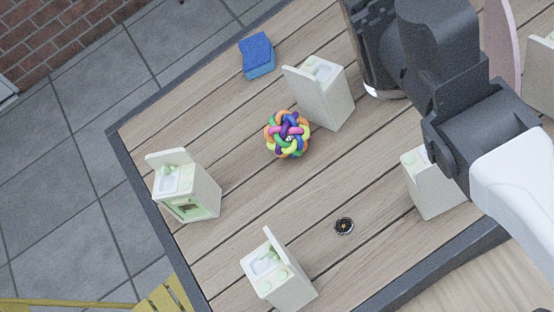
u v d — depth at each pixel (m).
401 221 0.787
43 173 2.283
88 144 2.267
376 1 0.432
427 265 0.744
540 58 0.700
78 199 2.144
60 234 2.091
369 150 0.860
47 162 2.305
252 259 0.722
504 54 0.605
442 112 0.404
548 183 0.344
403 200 0.800
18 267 2.090
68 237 2.070
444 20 0.343
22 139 2.433
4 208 2.269
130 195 2.059
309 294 0.759
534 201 0.344
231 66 1.051
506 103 0.379
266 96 0.986
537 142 0.359
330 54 0.978
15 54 2.437
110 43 2.527
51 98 2.494
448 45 0.349
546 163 0.350
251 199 0.895
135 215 2.005
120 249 1.958
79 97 2.429
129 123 1.078
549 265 0.345
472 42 0.356
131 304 1.265
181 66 2.286
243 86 1.016
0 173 2.380
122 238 1.977
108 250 1.973
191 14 2.419
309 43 1.008
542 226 0.336
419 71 0.391
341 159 0.870
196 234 0.901
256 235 0.861
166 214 0.942
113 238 1.994
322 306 0.770
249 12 2.291
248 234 0.867
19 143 2.428
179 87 1.075
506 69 0.614
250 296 0.815
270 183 0.896
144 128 1.057
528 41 0.695
